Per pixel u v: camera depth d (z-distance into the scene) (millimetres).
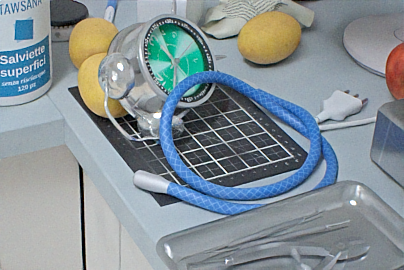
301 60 1110
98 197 1047
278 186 876
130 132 966
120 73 897
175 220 850
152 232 835
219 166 917
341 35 1169
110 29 1053
